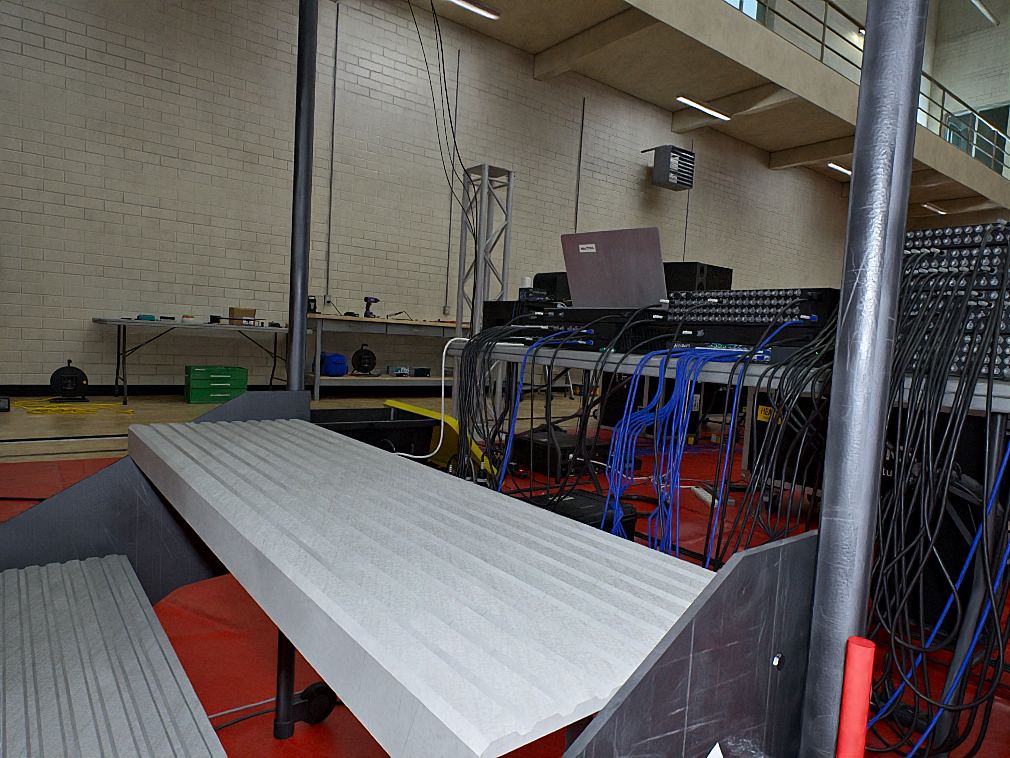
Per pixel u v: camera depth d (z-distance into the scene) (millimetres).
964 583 1704
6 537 891
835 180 14027
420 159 7837
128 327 6114
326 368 6788
